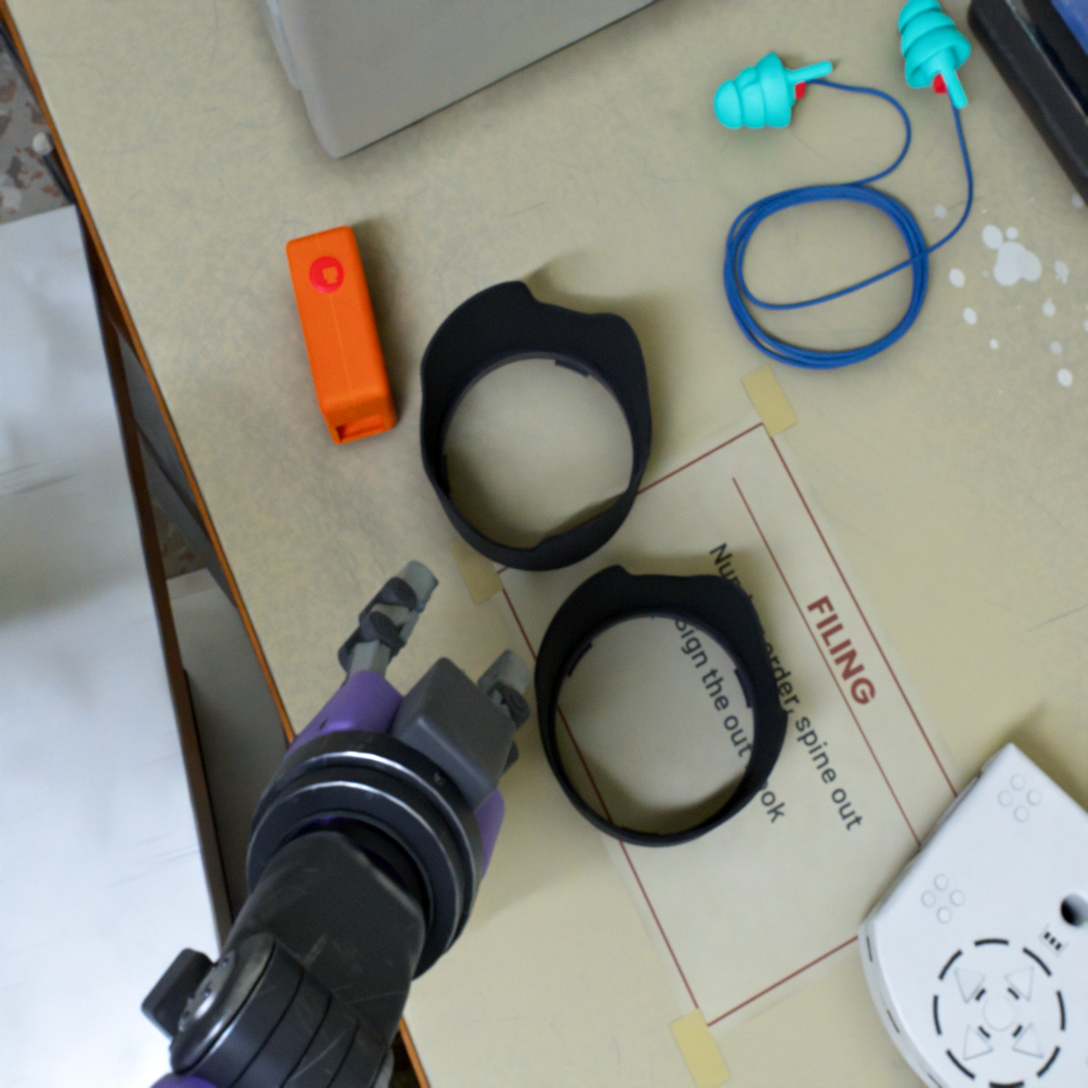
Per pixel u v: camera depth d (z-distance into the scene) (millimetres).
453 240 845
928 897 717
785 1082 754
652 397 824
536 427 823
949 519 806
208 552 1297
